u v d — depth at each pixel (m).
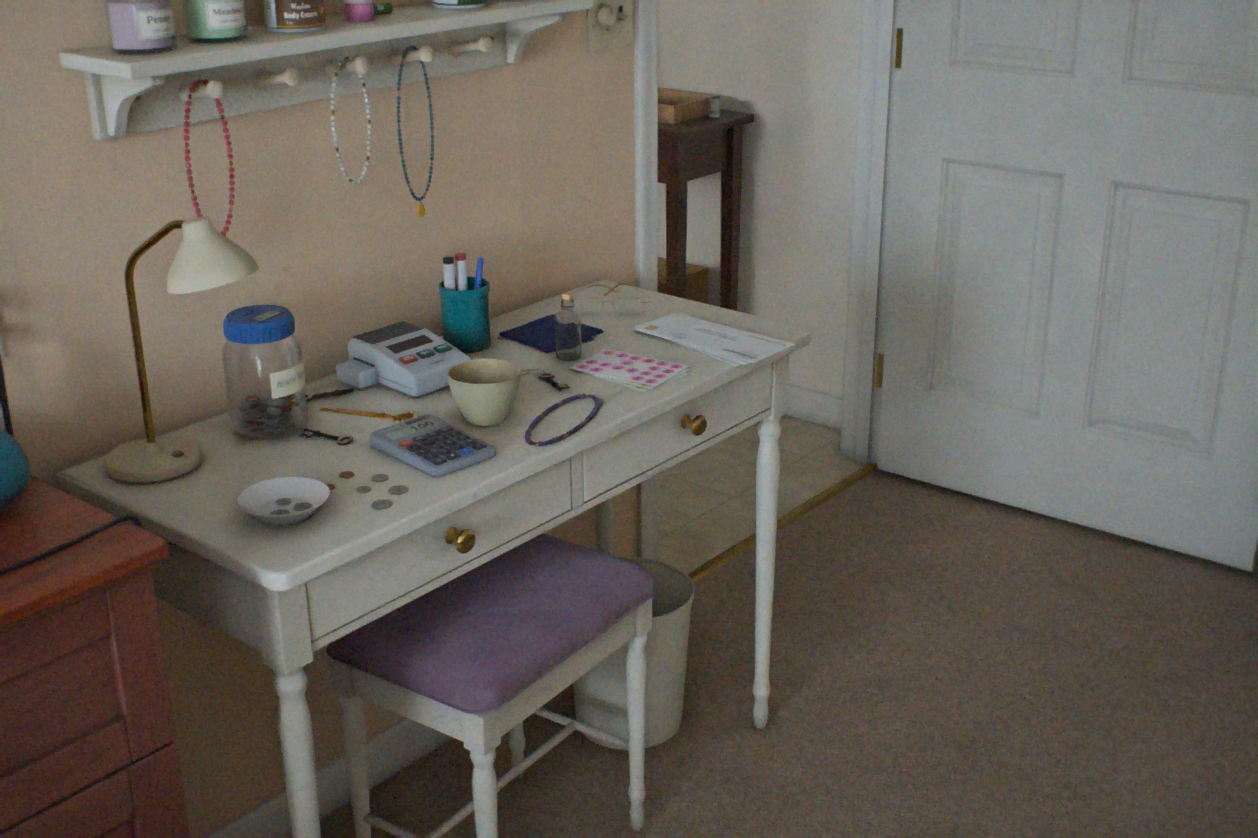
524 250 2.520
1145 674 2.829
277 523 1.743
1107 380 3.250
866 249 3.569
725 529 3.411
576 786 2.520
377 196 2.240
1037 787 2.507
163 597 1.870
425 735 2.597
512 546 1.996
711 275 4.090
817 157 3.759
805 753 2.603
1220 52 2.899
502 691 1.966
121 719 1.507
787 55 3.727
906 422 3.591
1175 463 3.206
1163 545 3.280
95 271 1.904
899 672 2.843
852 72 3.623
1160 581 3.167
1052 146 3.161
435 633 2.052
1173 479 3.220
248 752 2.301
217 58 1.795
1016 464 3.443
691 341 2.326
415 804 2.478
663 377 2.188
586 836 2.398
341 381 2.184
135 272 1.950
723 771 2.556
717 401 2.295
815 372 3.960
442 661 1.994
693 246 4.100
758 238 3.951
